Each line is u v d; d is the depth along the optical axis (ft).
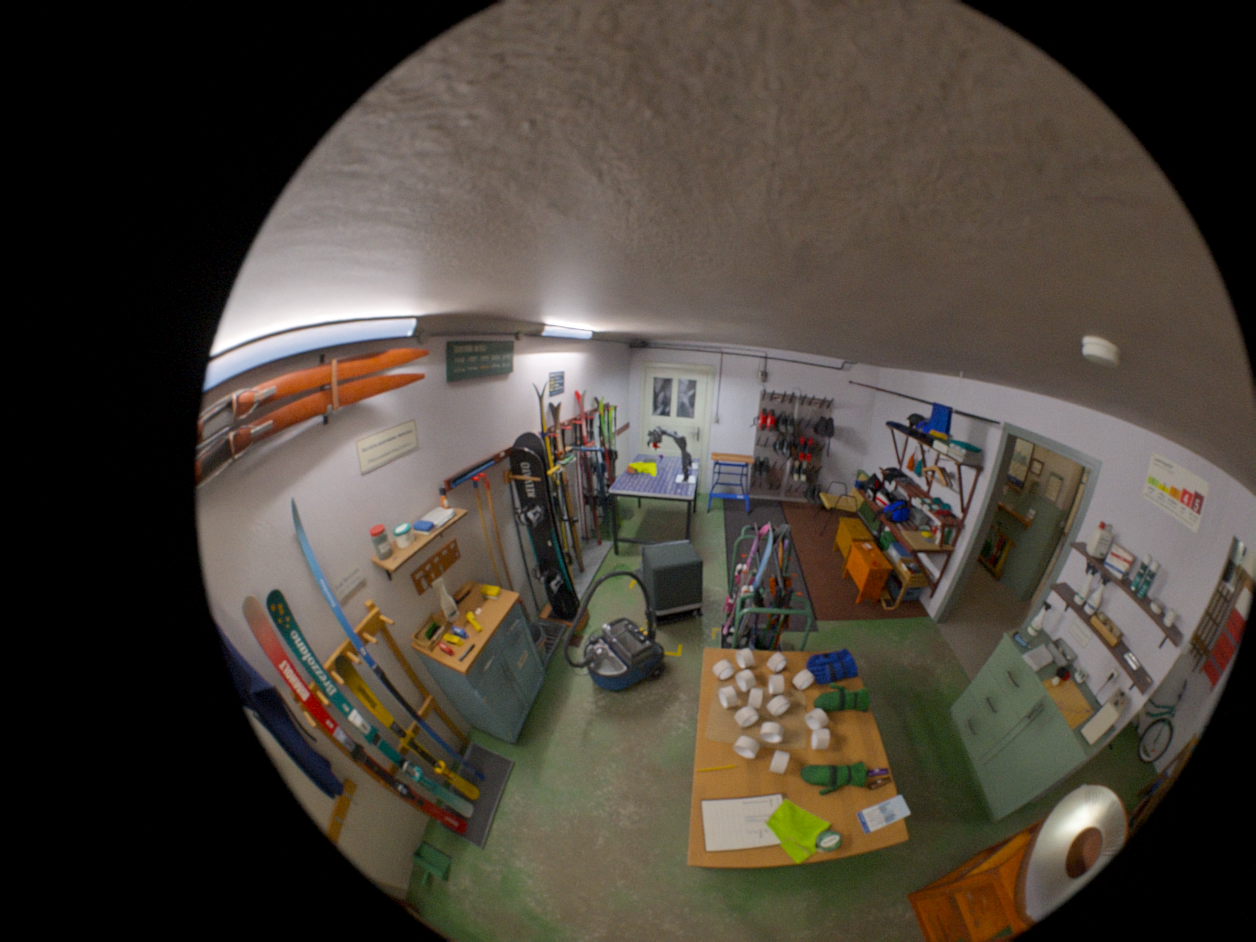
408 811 1.488
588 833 3.164
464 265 1.587
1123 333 0.787
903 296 2.217
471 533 5.409
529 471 6.638
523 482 6.738
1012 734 3.607
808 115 0.490
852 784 2.865
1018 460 11.061
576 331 8.239
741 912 2.008
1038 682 3.533
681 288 3.231
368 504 2.753
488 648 4.179
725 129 0.605
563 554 7.595
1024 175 0.363
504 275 2.119
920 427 10.183
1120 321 0.712
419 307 2.436
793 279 2.443
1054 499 8.803
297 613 1.143
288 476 1.235
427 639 3.551
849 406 16.165
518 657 5.102
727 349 15.253
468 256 1.436
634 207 1.206
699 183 0.984
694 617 9.020
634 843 3.195
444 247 1.148
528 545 7.816
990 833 2.397
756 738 3.660
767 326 6.233
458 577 4.929
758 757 3.385
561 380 8.793
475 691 3.618
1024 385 5.120
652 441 11.941
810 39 0.189
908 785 4.279
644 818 3.737
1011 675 4.331
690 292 3.438
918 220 0.957
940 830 3.004
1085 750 1.715
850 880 2.460
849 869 2.703
